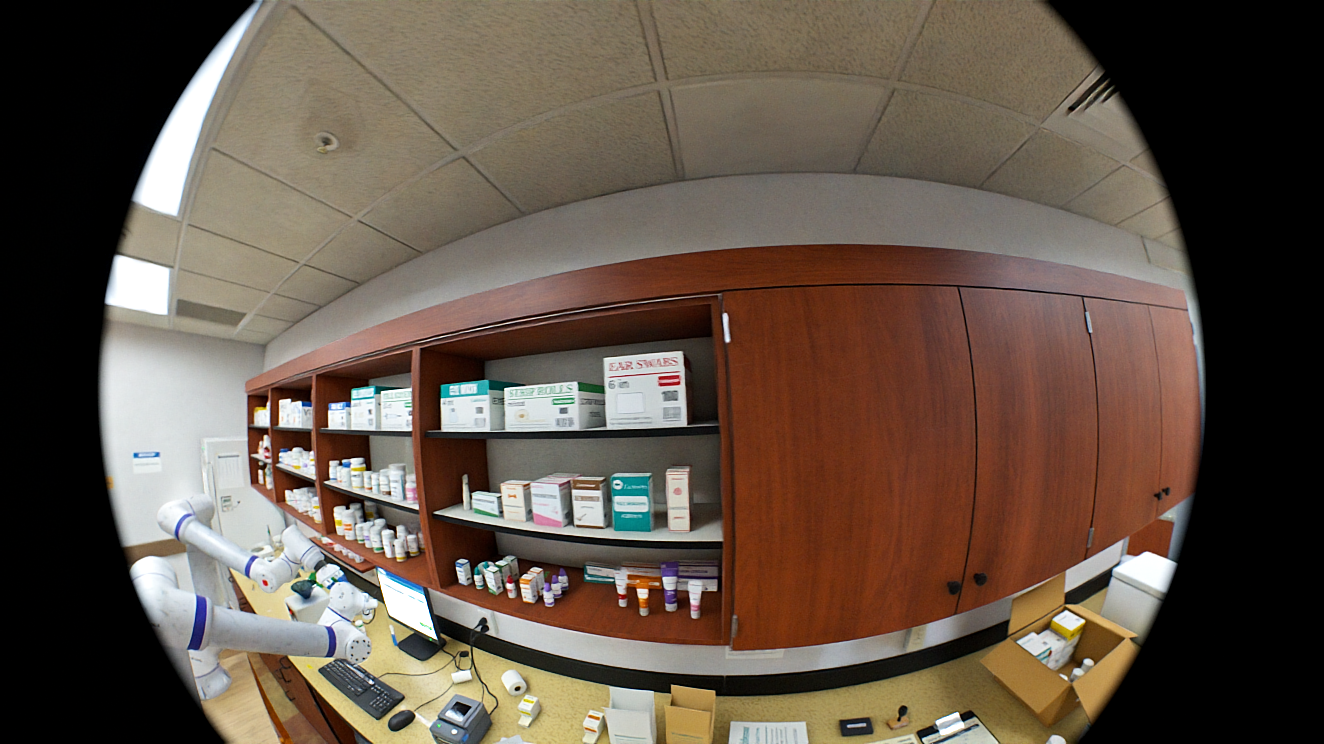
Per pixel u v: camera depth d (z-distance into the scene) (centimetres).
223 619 20.7
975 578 41.1
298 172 48.6
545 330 72.6
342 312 135.4
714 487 86.4
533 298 66.1
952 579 43.2
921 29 27.5
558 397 71.0
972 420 45.3
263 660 75.7
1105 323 33.5
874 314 51.4
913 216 78.2
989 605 61.8
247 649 22.9
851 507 50.2
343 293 134.2
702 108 63.5
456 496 85.3
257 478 129.3
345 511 91.4
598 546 92.2
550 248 104.0
